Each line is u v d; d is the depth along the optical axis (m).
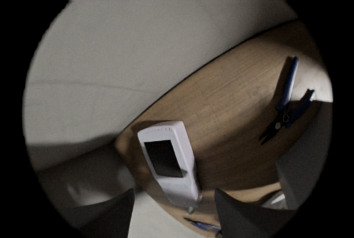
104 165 0.179
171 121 0.118
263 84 0.076
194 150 0.121
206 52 0.078
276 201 0.053
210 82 0.100
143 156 0.163
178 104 0.119
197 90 0.108
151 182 0.173
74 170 0.102
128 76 0.056
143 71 0.061
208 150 0.113
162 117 0.132
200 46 0.065
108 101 0.066
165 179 0.115
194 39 0.053
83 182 0.106
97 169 0.157
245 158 0.095
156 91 0.109
